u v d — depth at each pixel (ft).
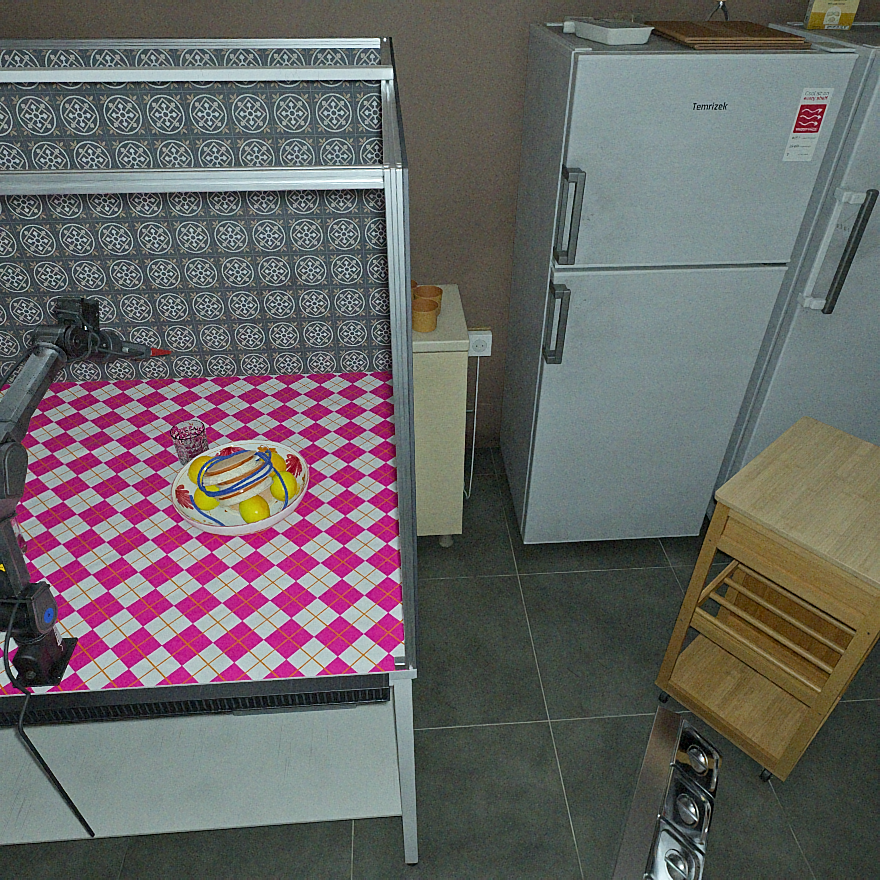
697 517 8.561
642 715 6.969
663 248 6.336
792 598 6.526
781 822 6.143
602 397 7.323
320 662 4.081
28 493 5.275
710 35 5.675
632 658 7.511
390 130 2.785
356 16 6.982
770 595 6.989
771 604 6.439
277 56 5.030
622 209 6.081
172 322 6.260
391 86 3.466
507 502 9.532
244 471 4.753
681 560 8.677
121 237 5.753
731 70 5.454
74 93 5.079
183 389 6.465
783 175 6.001
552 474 7.943
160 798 5.548
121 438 5.845
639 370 7.146
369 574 4.636
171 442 5.804
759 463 5.716
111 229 5.707
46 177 2.229
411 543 3.393
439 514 8.381
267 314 6.281
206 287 6.079
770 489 5.452
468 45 7.214
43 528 4.971
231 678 3.991
